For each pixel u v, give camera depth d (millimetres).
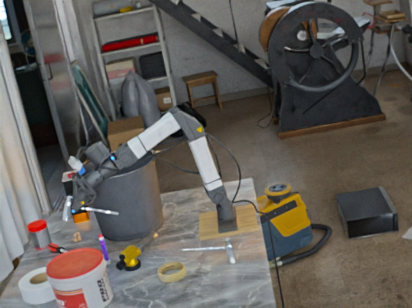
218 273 2038
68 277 1891
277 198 3678
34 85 6863
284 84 5364
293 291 3363
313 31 5351
